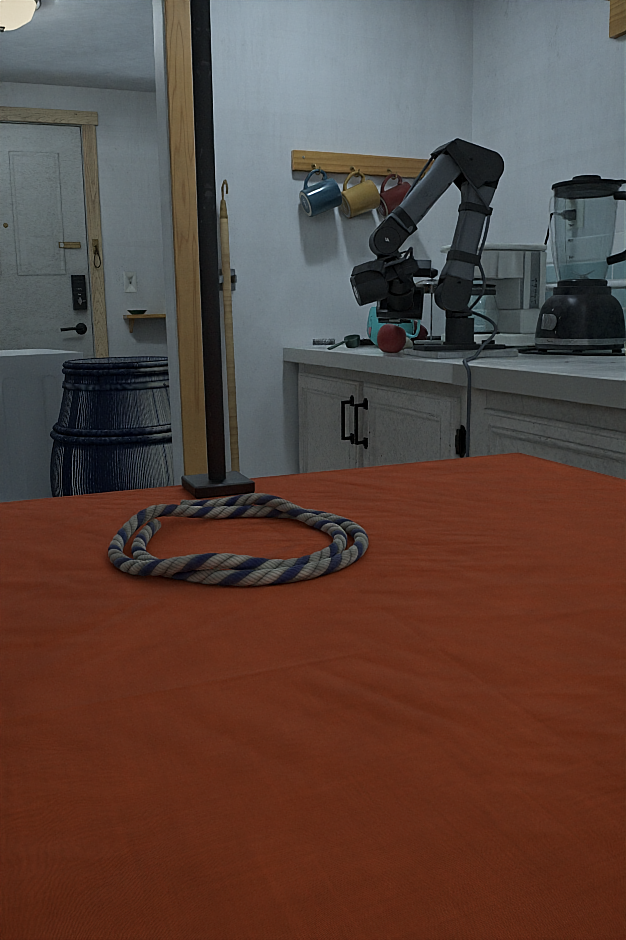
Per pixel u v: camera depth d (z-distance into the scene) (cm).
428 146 229.8
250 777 29.1
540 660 38.4
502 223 225.5
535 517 65.3
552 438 123.2
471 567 52.8
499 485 77.6
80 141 406.3
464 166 153.6
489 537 59.7
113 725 32.9
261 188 213.2
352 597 47.6
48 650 40.5
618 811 26.5
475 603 46.2
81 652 40.2
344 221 224.3
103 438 250.1
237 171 209.8
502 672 37.2
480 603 46.2
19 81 386.9
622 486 76.2
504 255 191.7
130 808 27.2
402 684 36.3
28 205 402.3
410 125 226.3
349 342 205.3
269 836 25.7
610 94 181.6
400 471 85.2
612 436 111.0
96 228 416.3
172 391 222.2
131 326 430.1
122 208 420.9
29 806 27.3
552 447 124.1
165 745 31.3
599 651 39.3
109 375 251.3
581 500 70.9
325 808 27.1
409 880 23.5
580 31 188.0
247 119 208.0
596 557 54.4
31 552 57.7
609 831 25.4
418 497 73.1
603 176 186.9
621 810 26.5
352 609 45.7
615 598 46.5
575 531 60.9
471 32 228.0
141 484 253.7
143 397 255.3
